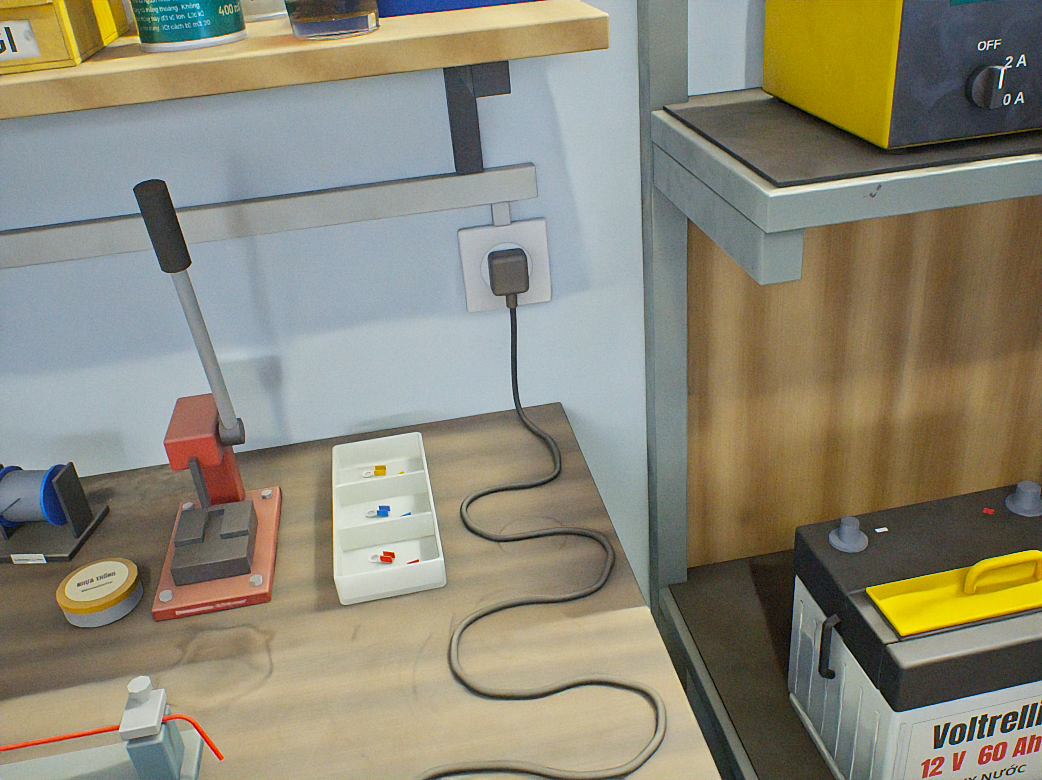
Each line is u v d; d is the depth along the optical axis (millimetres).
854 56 634
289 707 643
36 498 800
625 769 569
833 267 940
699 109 790
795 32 715
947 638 700
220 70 531
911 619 713
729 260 917
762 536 1091
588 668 651
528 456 894
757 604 1034
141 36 573
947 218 936
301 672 671
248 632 712
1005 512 824
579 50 558
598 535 770
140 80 526
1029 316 1008
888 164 612
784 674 943
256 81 537
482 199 851
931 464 1082
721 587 1063
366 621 712
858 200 602
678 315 914
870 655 726
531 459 889
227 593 736
